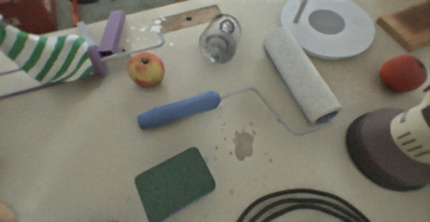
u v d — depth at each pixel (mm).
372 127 300
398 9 479
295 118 355
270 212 291
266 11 473
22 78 388
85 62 348
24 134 340
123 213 289
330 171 317
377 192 304
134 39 433
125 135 340
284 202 292
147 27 449
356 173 316
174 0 1699
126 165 319
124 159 323
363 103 369
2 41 289
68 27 1557
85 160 322
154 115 321
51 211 290
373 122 304
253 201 297
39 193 300
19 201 295
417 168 267
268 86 384
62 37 339
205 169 285
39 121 350
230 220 287
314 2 463
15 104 364
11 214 284
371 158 290
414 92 380
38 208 292
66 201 296
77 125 347
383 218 289
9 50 299
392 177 281
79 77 343
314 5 458
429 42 426
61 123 349
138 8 1654
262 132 344
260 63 407
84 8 1650
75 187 304
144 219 286
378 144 287
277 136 341
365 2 489
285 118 355
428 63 410
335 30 424
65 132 342
